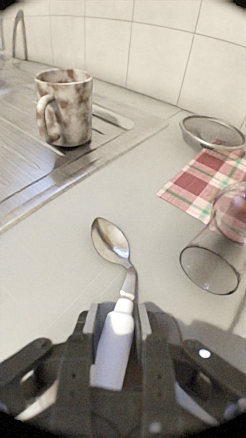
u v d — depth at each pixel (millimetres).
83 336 105
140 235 210
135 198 246
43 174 265
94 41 481
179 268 189
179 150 328
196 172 290
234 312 165
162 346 98
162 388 67
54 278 172
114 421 58
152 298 169
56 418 51
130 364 135
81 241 199
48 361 92
